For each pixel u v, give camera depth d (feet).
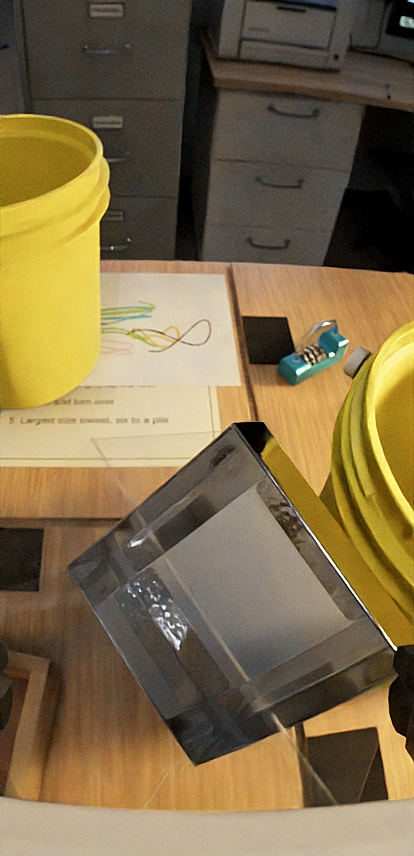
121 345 1.609
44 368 1.310
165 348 1.618
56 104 4.038
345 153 4.475
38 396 1.384
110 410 1.448
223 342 1.658
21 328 1.164
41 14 3.393
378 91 4.068
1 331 1.148
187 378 1.548
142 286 1.800
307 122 4.214
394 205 7.338
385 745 0.950
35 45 3.591
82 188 1.031
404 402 0.969
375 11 5.050
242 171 4.593
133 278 1.825
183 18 3.547
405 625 0.376
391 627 0.353
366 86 4.123
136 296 1.763
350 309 1.833
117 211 5.001
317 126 4.248
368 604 0.351
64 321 1.241
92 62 3.775
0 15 4.789
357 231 6.938
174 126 4.328
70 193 0.999
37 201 0.928
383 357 0.737
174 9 3.482
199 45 5.356
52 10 3.380
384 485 0.626
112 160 4.408
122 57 3.769
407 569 0.596
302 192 4.809
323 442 1.446
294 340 1.697
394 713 0.274
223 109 4.083
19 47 3.584
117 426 1.416
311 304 1.826
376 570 0.655
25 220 0.952
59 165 1.285
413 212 4.658
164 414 1.457
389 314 1.842
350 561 0.382
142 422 1.432
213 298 1.793
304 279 1.918
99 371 1.533
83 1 3.356
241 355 1.660
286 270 1.942
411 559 0.605
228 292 1.825
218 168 4.552
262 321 1.737
